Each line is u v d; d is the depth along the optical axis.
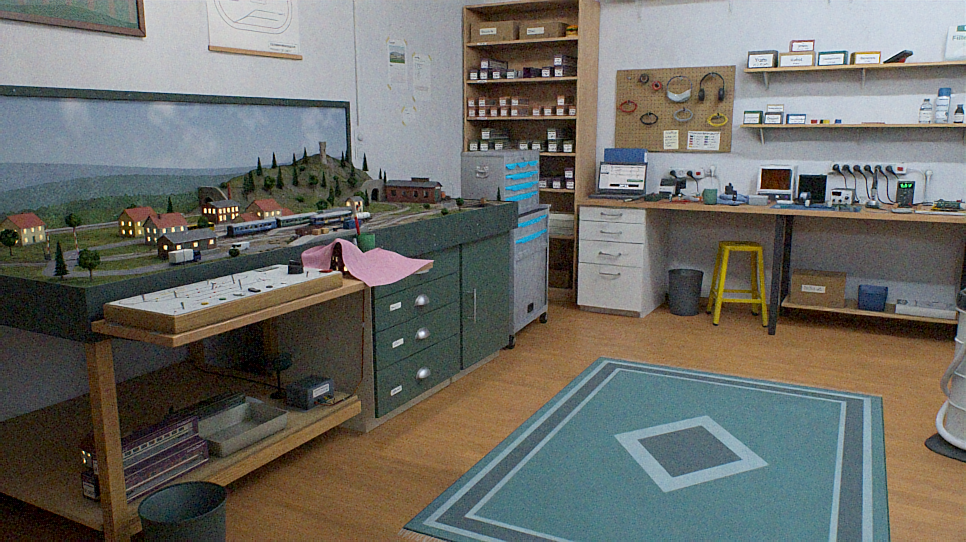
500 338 3.910
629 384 3.576
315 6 3.995
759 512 2.389
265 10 3.679
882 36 4.427
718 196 4.984
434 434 3.011
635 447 2.874
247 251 2.349
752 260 4.817
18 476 2.274
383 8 4.518
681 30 4.967
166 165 3.252
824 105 4.634
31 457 2.404
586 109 5.133
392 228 2.897
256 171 3.670
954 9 4.239
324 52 4.089
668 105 5.070
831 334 4.449
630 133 5.227
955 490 2.544
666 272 5.268
